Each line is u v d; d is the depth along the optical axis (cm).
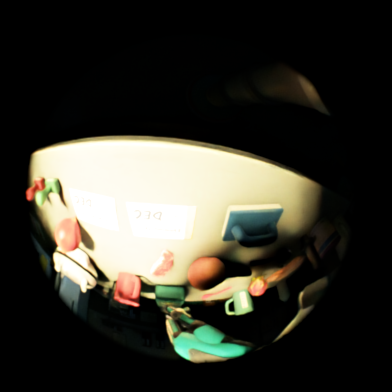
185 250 27.5
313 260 22.6
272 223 21.1
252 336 114.2
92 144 14.4
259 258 33.0
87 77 49.9
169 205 20.6
